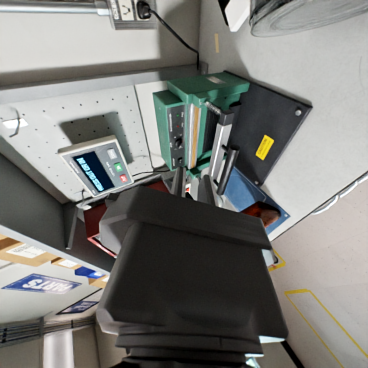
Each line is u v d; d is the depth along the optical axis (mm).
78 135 518
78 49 404
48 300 1299
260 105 398
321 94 292
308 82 303
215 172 403
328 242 1286
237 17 281
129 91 505
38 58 381
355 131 271
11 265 790
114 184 611
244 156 518
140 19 392
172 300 58
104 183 583
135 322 51
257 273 80
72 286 1337
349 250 1167
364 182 947
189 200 99
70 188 641
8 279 873
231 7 284
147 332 52
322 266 1421
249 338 55
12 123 414
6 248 459
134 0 366
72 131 501
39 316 1429
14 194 444
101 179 564
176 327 51
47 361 1567
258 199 551
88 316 2183
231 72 452
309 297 1709
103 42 418
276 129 384
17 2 307
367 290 1162
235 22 288
